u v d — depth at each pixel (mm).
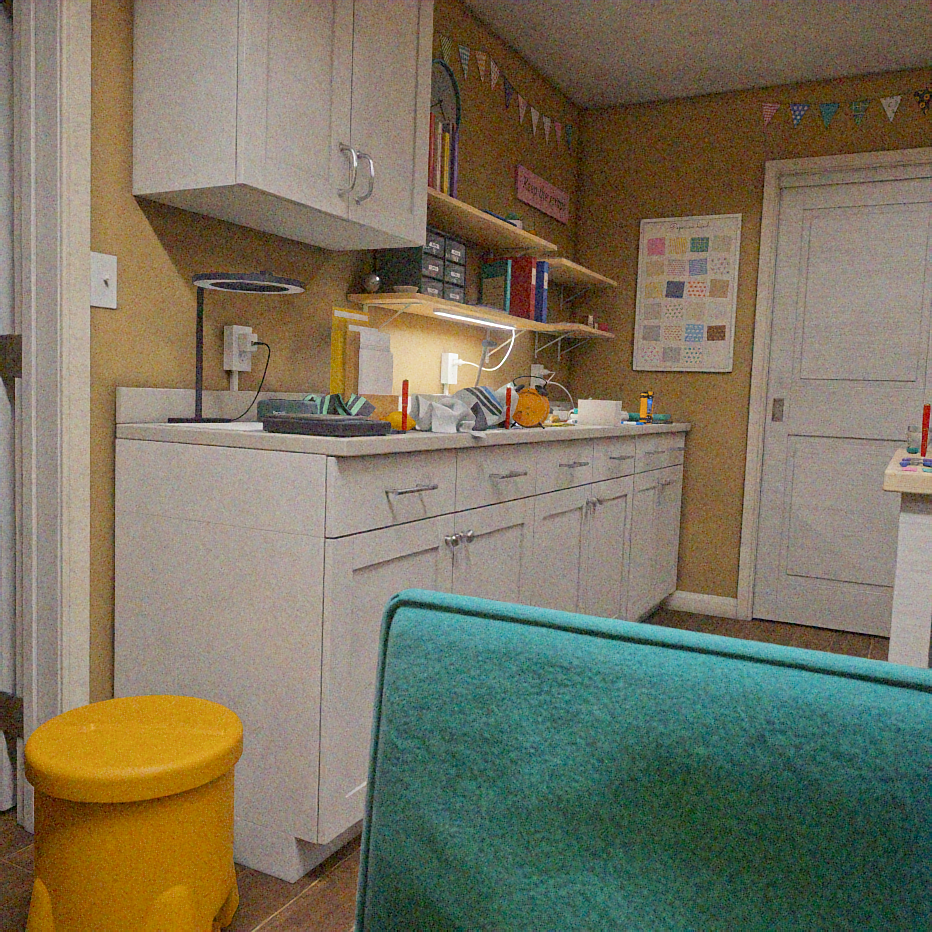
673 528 4111
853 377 3833
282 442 1710
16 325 1862
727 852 513
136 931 1392
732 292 4023
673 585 4159
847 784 484
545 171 3982
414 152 2388
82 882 1377
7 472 1936
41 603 1875
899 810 474
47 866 1404
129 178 1934
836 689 495
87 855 1373
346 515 1704
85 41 1792
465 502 2155
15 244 1849
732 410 4061
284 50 1895
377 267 2784
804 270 3906
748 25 3290
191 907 1435
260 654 1766
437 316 3124
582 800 552
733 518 4086
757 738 506
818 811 490
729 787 511
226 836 1517
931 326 3681
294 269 2458
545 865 561
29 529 1863
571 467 2682
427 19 2390
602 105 4242
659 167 4155
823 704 495
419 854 604
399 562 1910
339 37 2050
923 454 1995
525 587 2535
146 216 1983
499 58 3491
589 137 4307
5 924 1595
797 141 3866
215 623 1819
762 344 3971
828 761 489
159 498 1874
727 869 514
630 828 539
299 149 1963
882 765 478
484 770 583
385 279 2772
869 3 3075
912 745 474
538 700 573
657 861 532
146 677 1923
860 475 3842
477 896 578
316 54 1992
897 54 3504
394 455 1845
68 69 1768
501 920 569
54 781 1361
